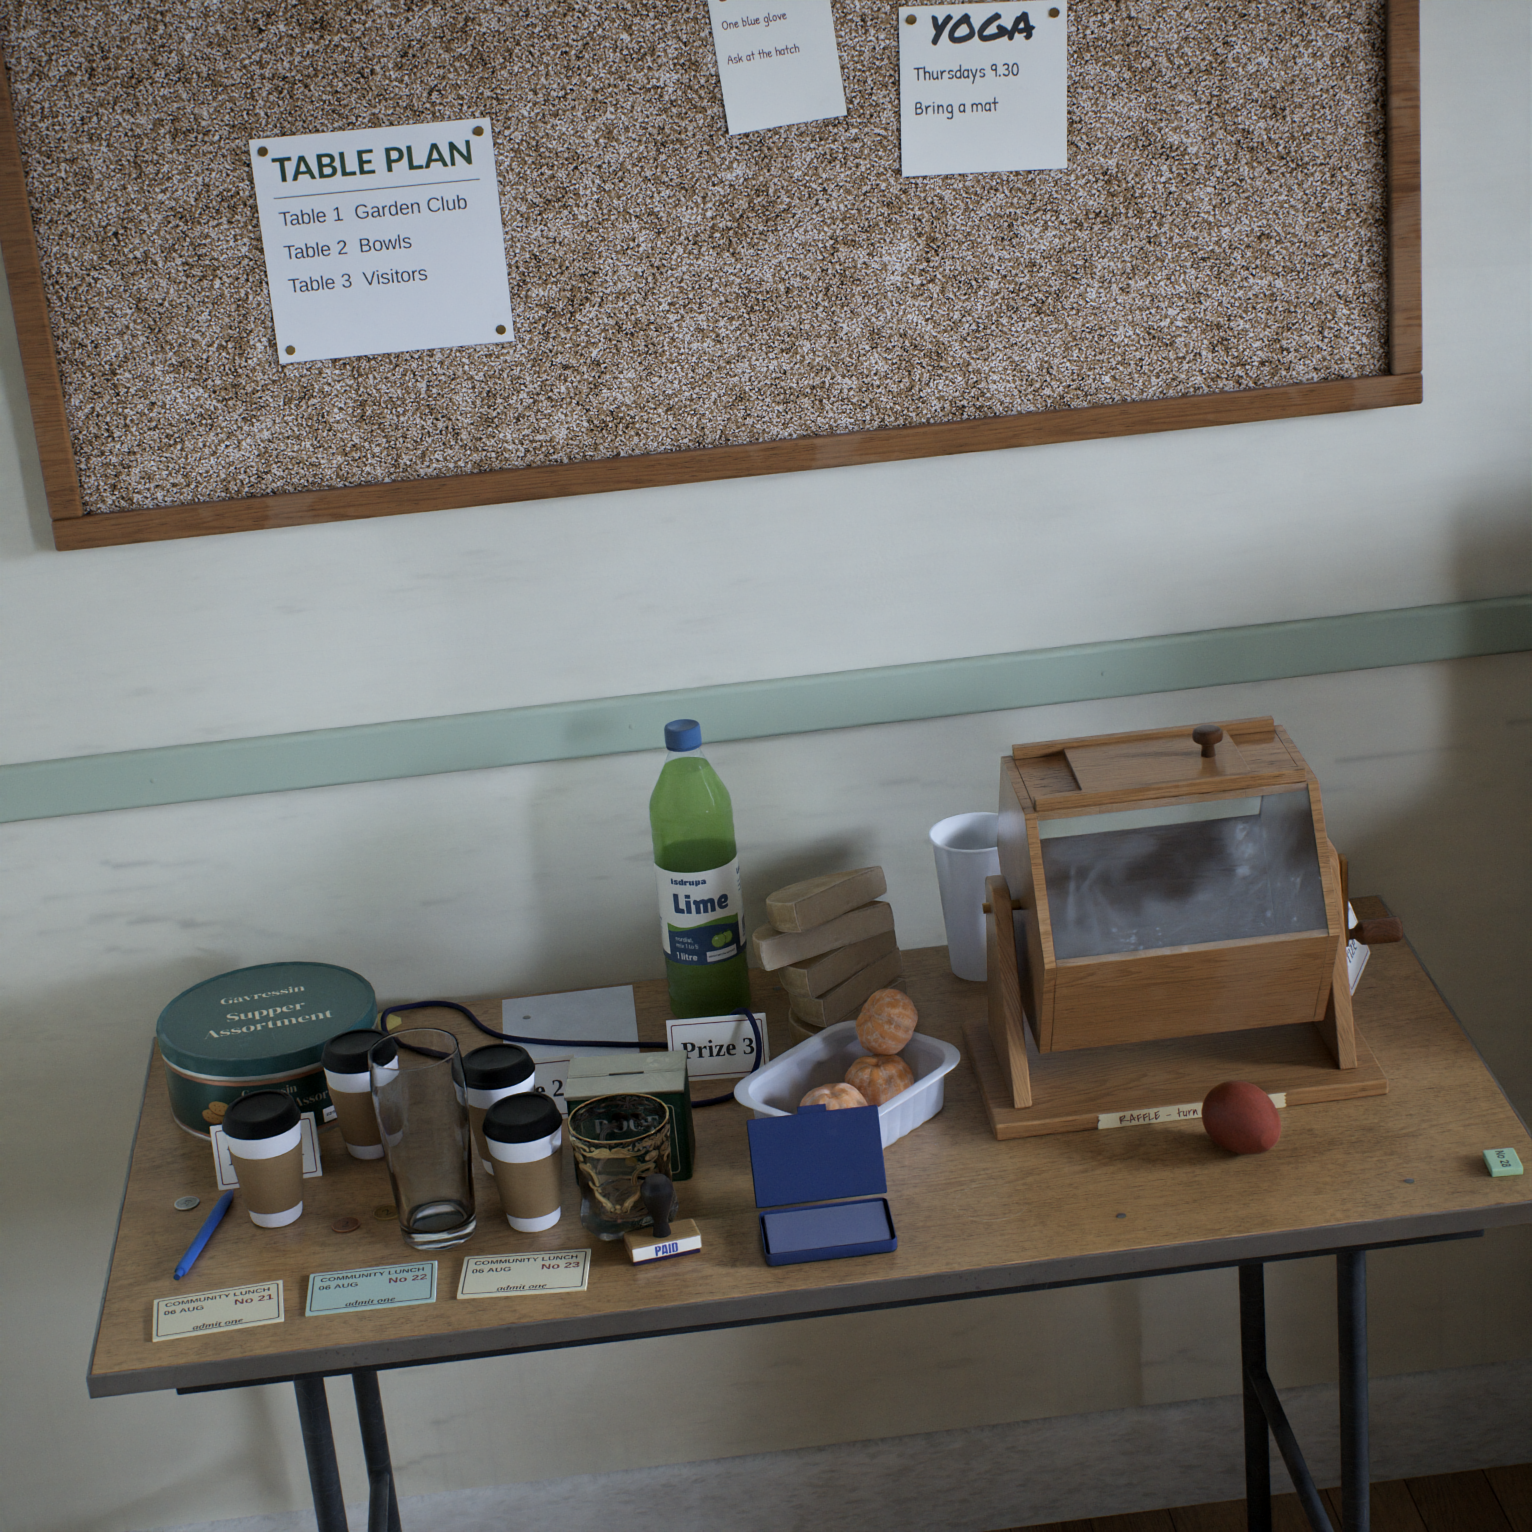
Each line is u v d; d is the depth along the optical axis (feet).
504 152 9.301
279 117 9.206
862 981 9.775
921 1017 9.869
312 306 9.417
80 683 9.843
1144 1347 11.093
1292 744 9.160
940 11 9.256
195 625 9.805
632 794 10.144
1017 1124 9.106
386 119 9.235
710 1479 11.080
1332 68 9.423
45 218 9.255
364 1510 11.023
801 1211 8.790
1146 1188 8.815
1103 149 9.453
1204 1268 8.743
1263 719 9.254
